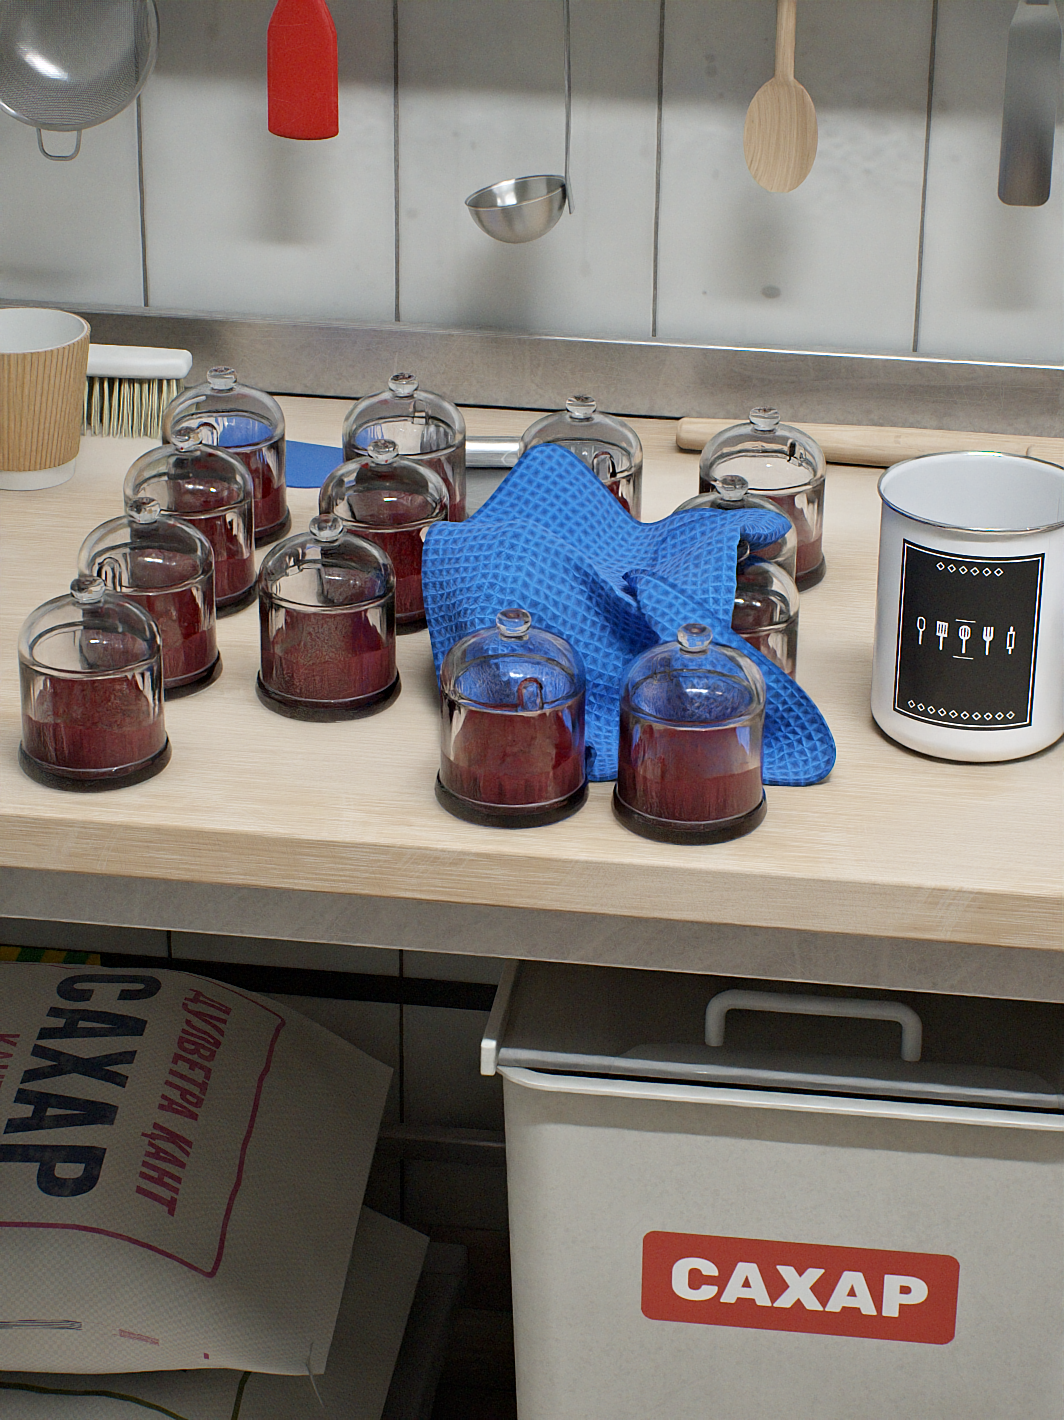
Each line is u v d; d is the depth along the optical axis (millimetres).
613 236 2679
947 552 2099
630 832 2073
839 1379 2225
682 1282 2206
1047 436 2670
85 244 2744
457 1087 3016
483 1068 2149
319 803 2102
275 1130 2619
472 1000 2973
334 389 2738
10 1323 2452
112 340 2748
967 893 2019
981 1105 2690
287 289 2735
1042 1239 2157
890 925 2035
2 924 3014
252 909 2108
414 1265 2825
